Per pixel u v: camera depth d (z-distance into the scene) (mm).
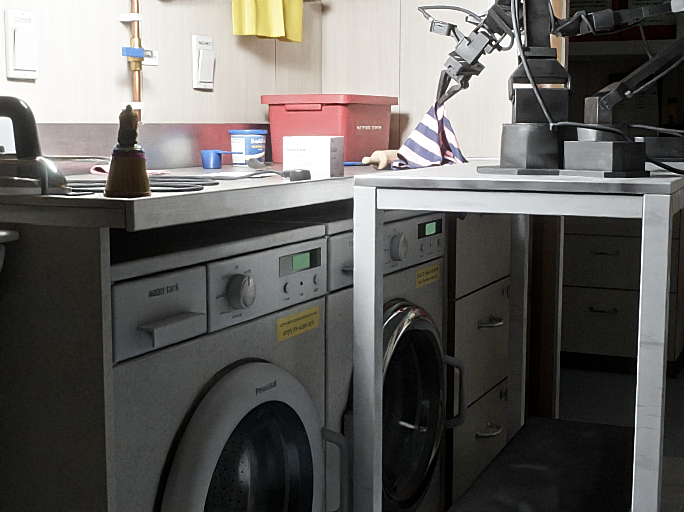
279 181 1823
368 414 1694
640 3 4278
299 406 1657
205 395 1502
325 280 1813
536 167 1723
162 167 2308
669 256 1502
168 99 2357
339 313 1882
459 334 2426
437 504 2430
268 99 2628
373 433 1694
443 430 2294
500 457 2239
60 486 1310
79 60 2072
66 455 1301
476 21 2261
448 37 2882
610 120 2289
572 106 4757
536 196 1553
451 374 2409
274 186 1525
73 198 1253
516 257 2643
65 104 2041
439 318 2373
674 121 4527
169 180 1790
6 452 1342
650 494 1536
